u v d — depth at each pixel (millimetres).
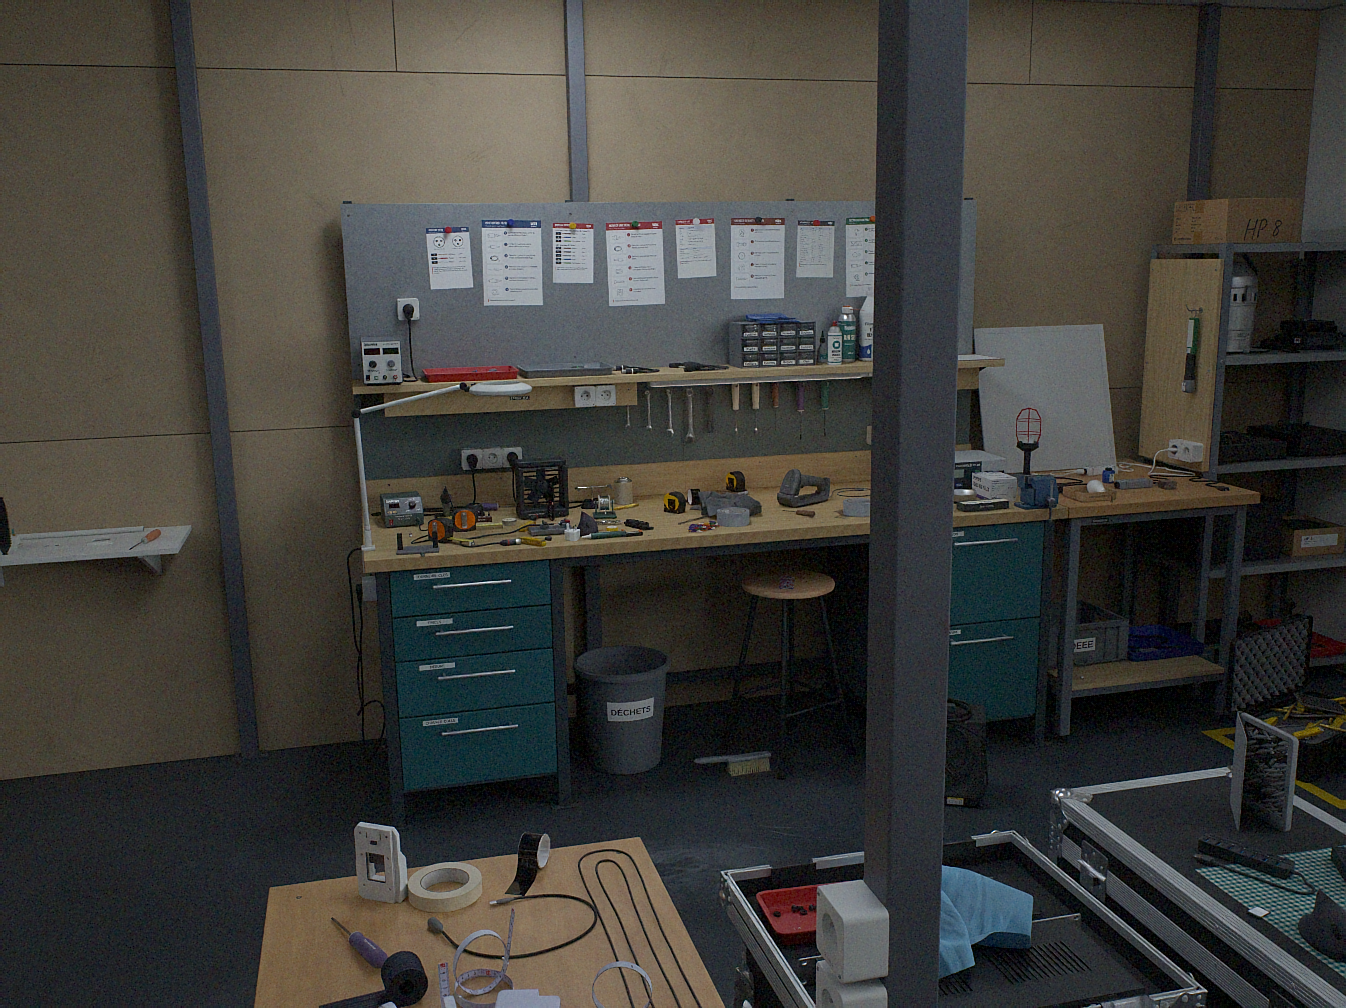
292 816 3987
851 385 4731
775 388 4611
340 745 4565
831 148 4620
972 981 1758
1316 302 5164
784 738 4199
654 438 4571
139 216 4064
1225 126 5025
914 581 1123
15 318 4030
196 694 4419
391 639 3759
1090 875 2199
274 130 4117
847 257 4624
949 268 1071
